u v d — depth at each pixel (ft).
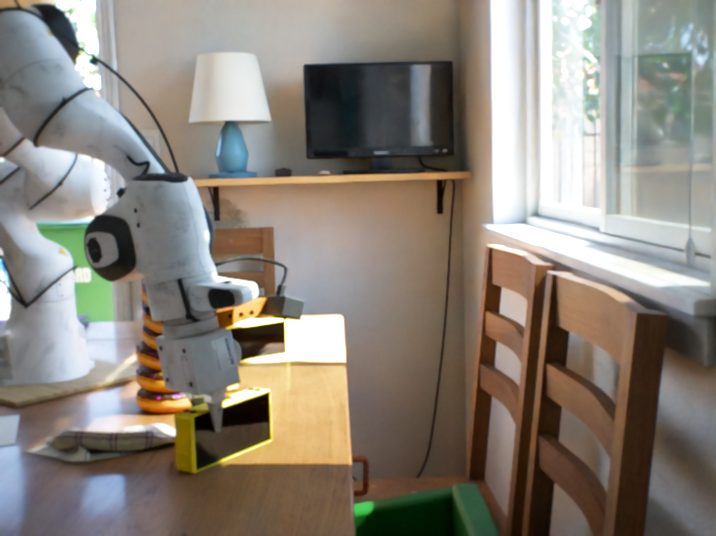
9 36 3.866
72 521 3.117
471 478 6.177
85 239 3.706
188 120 9.047
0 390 4.973
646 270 3.914
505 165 7.347
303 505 3.191
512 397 5.282
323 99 8.537
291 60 9.009
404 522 4.283
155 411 4.466
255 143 9.089
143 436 3.864
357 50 9.016
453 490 4.204
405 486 6.097
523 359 4.937
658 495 3.748
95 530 3.030
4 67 3.834
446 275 9.286
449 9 8.996
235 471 3.579
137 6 8.914
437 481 6.176
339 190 9.162
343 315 9.303
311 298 9.275
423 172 8.530
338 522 3.027
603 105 5.187
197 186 8.315
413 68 8.589
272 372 5.338
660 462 3.709
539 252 5.342
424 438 9.467
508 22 7.224
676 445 3.525
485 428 6.145
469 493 4.120
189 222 3.517
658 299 3.393
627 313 3.246
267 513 3.127
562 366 4.315
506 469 7.201
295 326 6.930
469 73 8.439
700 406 3.278
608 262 4.321
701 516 3.309
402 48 9.025
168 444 3.969
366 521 4.277
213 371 3.521
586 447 4.818
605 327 3.730
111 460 3.772
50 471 3.658
